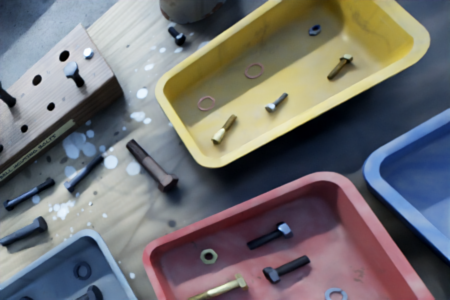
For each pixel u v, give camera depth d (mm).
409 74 300
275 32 354
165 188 383
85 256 441
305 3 334
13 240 496
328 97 326
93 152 458
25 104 469
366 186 306
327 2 328
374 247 277
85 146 466
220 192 369
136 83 437
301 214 326
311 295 314
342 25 324
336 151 320
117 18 464
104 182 444
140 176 419
